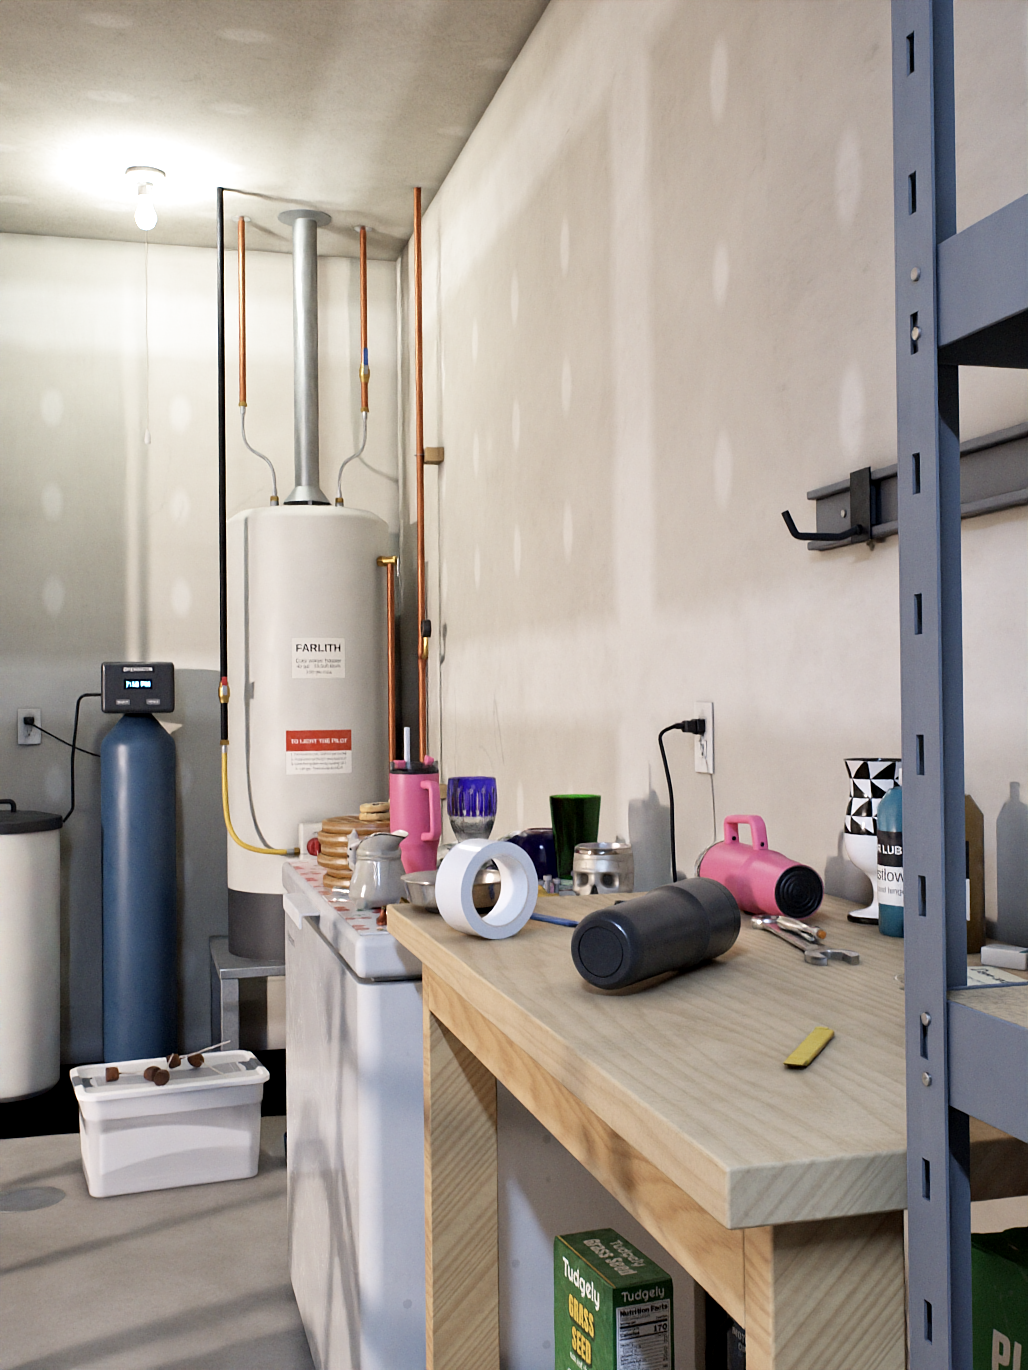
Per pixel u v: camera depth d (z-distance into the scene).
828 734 1.872
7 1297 2.759
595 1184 1.942
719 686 2.218
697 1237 0.923
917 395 0.756
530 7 3.106
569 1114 1.193
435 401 4.269
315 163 3.988
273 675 4.176
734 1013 1.162
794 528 1.712
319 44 3.270
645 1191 1.016
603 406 2.753
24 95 3.526
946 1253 0.734
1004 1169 0.825
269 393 4.759
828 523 1.855
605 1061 1.012
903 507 0.770
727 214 2.176
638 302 2.559
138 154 3.910
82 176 4.067
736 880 1.679
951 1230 0.776
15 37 3.220
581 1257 1.638
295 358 4.408
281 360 4.771
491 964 1.392
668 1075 0.972
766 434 2.048
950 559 0.782
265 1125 3.872
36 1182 3.426
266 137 3.802
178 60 3.344
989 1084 0.702
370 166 4.015
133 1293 2.772
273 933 4.168
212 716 4.694
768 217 2.037
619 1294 1.554
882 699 1.736
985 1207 1.533
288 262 4.782
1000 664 1.500
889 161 1.712
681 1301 1.973
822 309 1.880
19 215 4.384
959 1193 0.777
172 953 4.409
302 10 3.109
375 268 4.861
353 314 4.838
